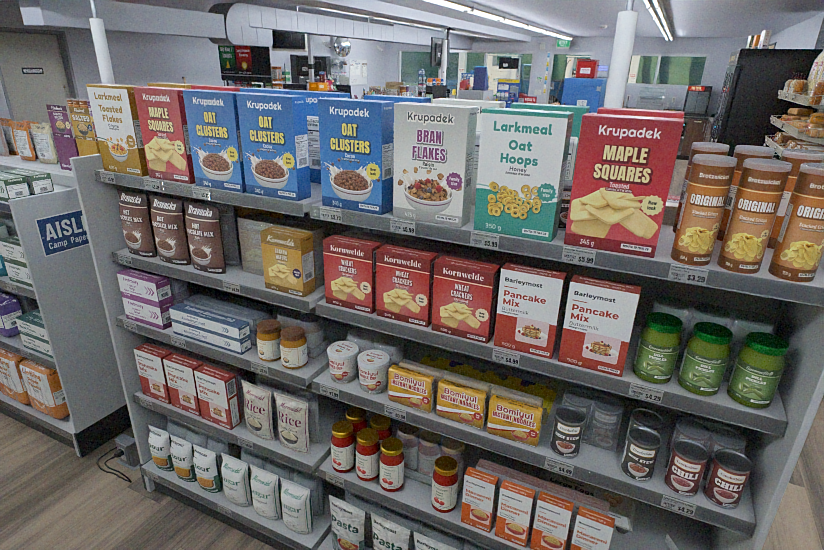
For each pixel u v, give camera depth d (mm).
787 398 1120
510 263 1289
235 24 6129
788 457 1039
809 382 1011
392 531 1685
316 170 1669
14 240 2171
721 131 5914
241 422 1954
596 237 1133
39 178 2193
